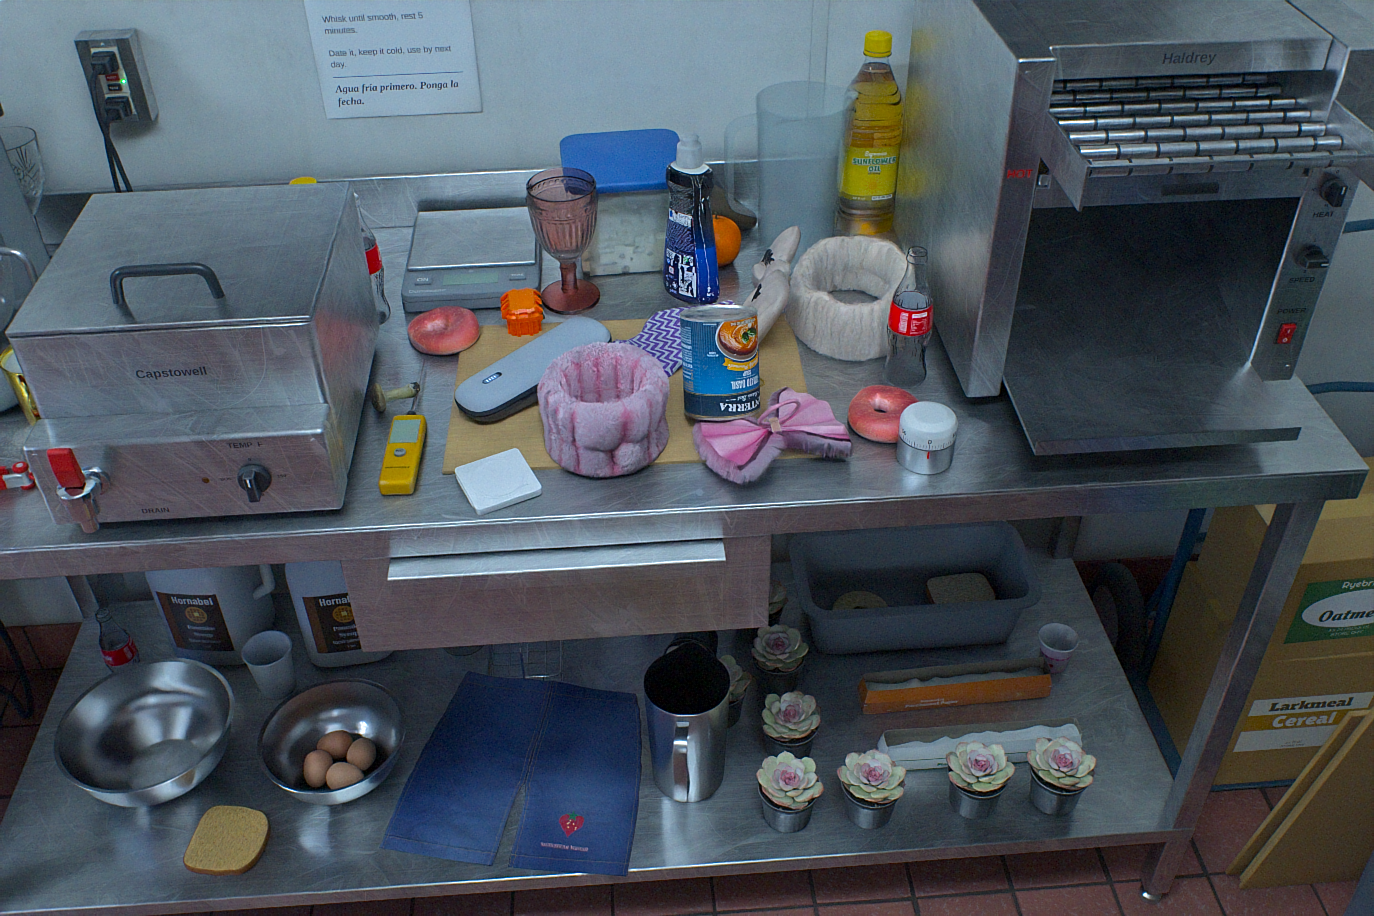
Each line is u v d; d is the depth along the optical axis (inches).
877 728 78.51
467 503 53.32
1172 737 86.79
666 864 71.14
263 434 49.54
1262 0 52.36
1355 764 66.47
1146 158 47.66
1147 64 49.24
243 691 81.56
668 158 66.08
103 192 69.88
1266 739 81.11
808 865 71.79
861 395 57.58
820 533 85.67
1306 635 74.97
